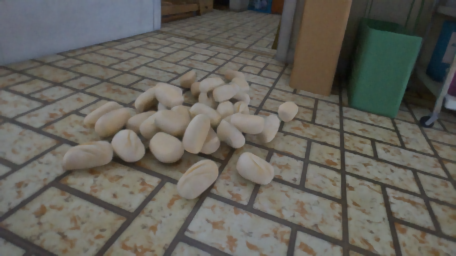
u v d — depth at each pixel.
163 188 0.545
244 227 0.487
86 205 0.485
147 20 1.603
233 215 0.507
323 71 1.084
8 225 0.432
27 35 0.995
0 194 0.482
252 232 0.480
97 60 1.134
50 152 0.596
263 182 0.575
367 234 0.509
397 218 0.556
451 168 0.750
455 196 0.643
